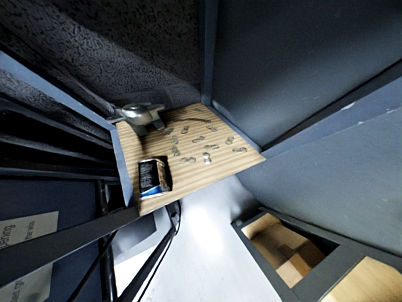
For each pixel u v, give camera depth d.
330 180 0.240
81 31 0.204
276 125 0.279
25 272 0.080
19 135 0.323
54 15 0.180
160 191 0.192
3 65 0.177
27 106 0.230
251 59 0.241
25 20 0.174
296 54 0.175
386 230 0.204
